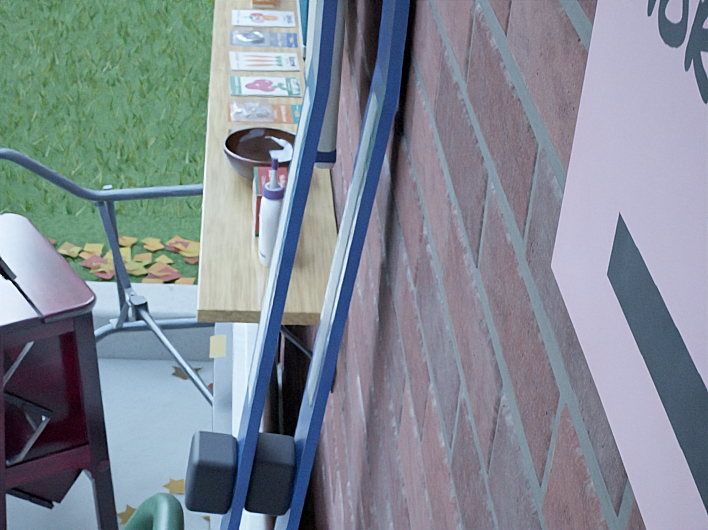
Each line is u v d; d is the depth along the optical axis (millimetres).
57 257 2643
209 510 1459
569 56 654
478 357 858
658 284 496
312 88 1246
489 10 867
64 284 2560
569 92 653
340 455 1768
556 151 676
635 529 526
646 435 501
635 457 513
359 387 1573
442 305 1014
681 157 476
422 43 1150
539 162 710
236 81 2314
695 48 464
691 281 462
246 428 1410
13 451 2839
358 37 1700
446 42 1033
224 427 2054
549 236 685
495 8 839
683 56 476
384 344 1341
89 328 2554
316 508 2137
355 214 1298
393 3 1195
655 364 495
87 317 2542
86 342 2563
